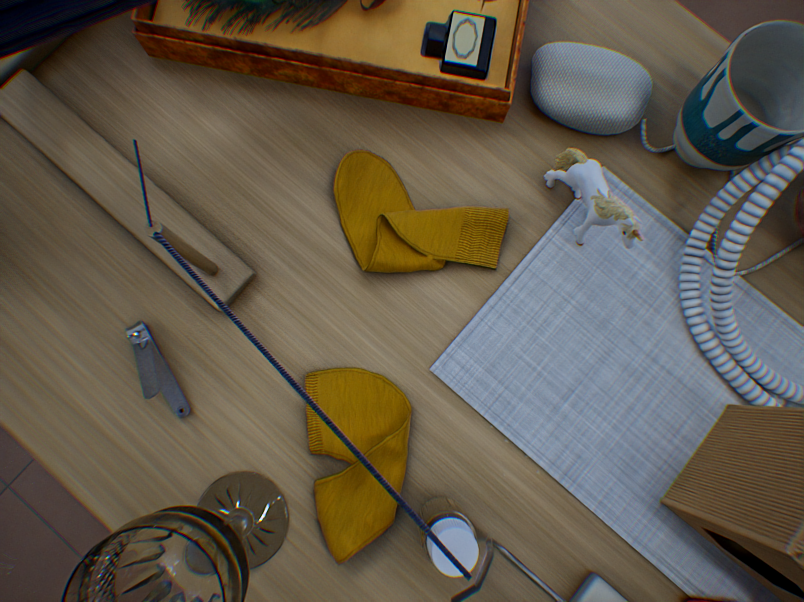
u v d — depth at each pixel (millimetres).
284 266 448
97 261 445
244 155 461
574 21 486
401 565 417
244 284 435
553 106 449
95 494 419
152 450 425
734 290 451
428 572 416
